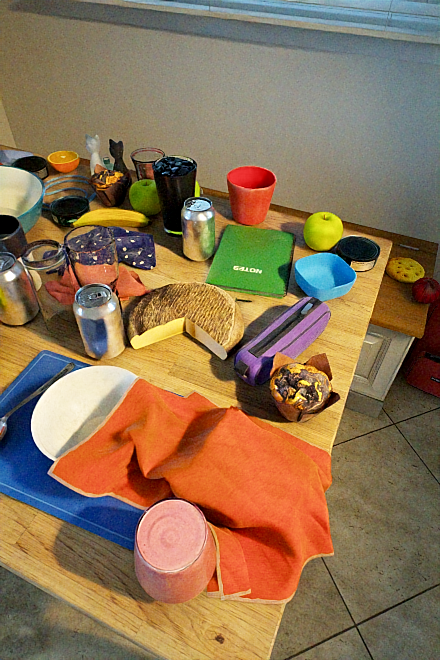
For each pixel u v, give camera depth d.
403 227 1.492
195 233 0.822
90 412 0.599
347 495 1.322
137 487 0.536
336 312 0.780
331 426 0.613
